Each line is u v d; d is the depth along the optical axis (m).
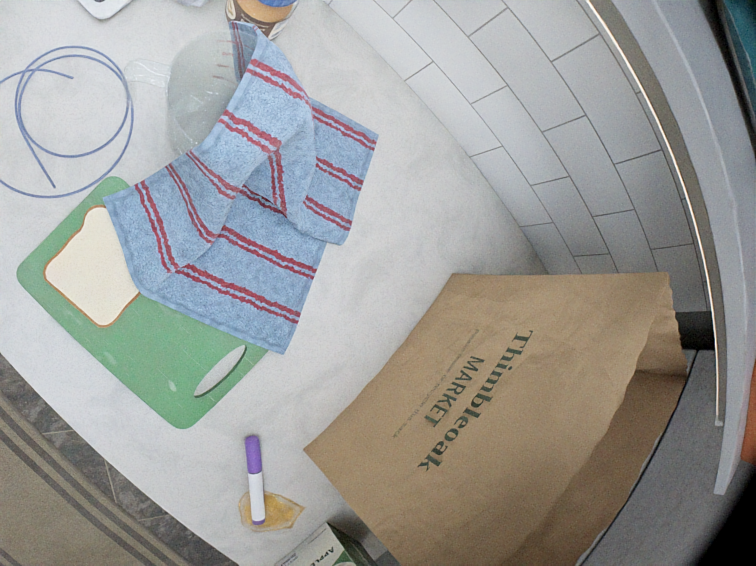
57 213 0.520
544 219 0.393
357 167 0.496
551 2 0.251
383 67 0.528
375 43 0.524
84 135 0.540
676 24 0.057
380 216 0.482
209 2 0.570
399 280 0.459
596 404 0.128
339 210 0.479
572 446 0.124
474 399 0.258
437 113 0.497
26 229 0.518
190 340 0.462
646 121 0.191
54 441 1.235
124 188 0.511
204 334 0.462
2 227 0.521
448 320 0.387
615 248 0.275
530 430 0.174
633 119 0.207
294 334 0.460
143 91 0.547
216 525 0.402
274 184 0.453
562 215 0.356
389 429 0.329
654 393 0.115
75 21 0.578
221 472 0.423
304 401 0.436
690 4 0.057
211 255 0.478
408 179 0.489
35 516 1.156
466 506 0.168
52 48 0.572
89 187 0.524
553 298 0.248
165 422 0.448
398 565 0.323
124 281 0.473
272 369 0.452
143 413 0.453
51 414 1.261
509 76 0.349
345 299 0.463
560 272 0.395
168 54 0.556
